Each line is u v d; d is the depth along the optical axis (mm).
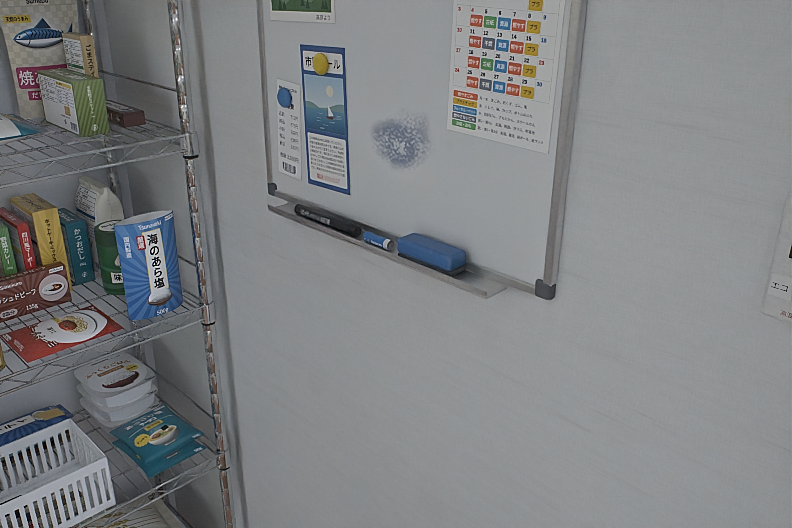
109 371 1611
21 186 1448
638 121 709
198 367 1621
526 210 825
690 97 666
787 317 639
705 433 752
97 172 1555
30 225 1360
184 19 1255
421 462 1121
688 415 761
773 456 705
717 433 742
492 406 972
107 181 1549
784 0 587
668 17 659
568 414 880
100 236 1369
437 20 840
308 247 1178
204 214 1400
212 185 1346
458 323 974
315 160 1079
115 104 1352
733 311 693
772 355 678
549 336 867
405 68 898
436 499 1120
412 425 1111
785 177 626
